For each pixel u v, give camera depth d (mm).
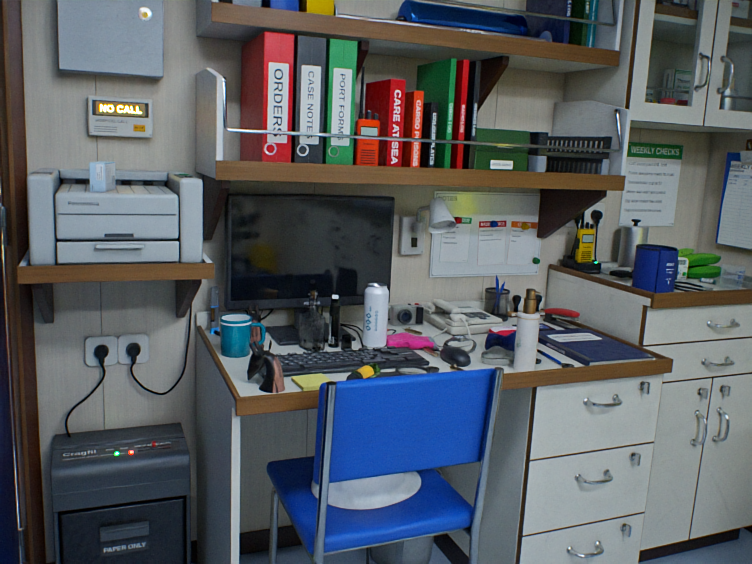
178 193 1555
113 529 1773
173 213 1538
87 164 1821
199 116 1830
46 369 1880
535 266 2397
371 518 1569
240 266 1859
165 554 1859
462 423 1523
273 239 1879
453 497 1682
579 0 2006
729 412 2198
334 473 1440
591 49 1994
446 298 2298
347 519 1560
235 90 1925
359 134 1761
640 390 1883
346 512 1590
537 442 1784
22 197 1767
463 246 2276
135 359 1929
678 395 2099
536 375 1707
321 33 1704
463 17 1980
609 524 1936
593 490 1889
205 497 1914
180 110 1881
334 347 1873
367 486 1615
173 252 1548
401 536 1548
